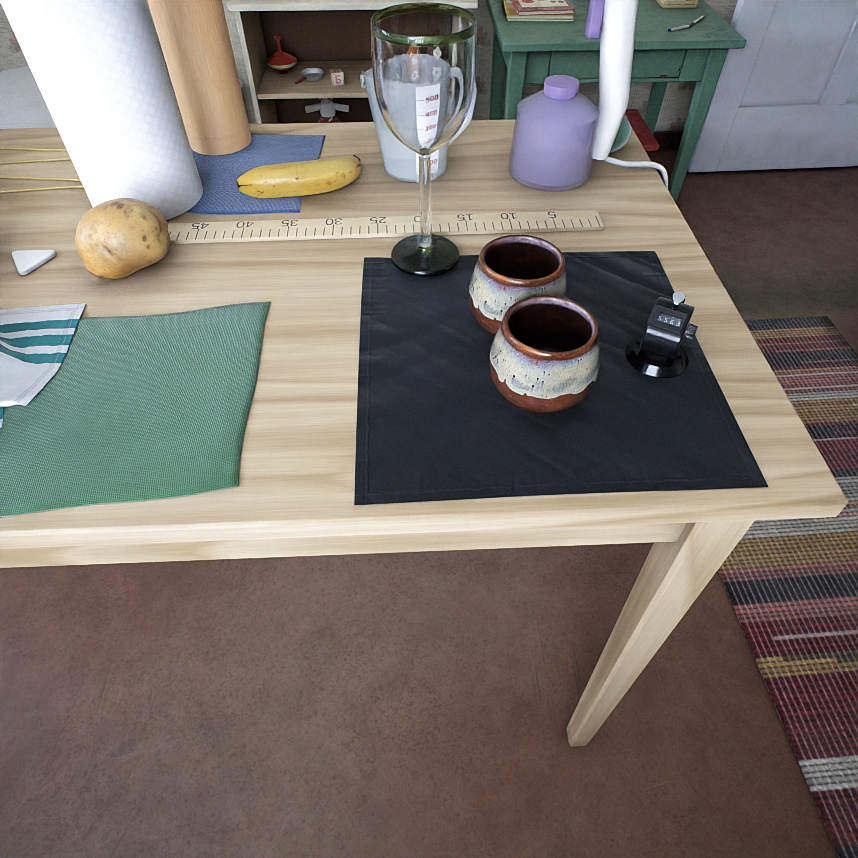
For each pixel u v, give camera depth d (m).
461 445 0.495
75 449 0.492
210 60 0.734
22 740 1.076
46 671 1.153
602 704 0.899
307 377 0.546
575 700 1.121
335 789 1.028
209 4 0.702
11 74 1.927
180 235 0.684
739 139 2.298
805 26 2.044
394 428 0.507
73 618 1.220
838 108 2.241
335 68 2.182
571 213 0.715
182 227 0.694
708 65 1.872
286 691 1.130
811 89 2.197
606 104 0.721
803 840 0.983
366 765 1.051
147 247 0.607
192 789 1.027
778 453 0.492
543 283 0.523
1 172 0.785
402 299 0.617
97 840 0.981
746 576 1.275
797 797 1.022
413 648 1.182
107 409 0.520
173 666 1.159
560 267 0.532
